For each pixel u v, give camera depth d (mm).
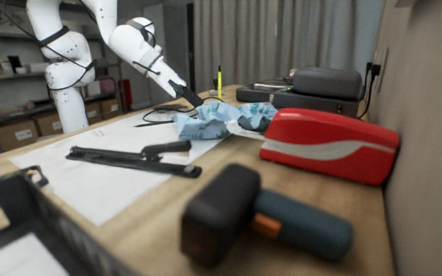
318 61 2179
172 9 3754
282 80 866
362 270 176
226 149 422
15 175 210
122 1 3432
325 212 197
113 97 3474
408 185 206
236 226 176
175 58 4131
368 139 276
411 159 214
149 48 554
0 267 174
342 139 295
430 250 140
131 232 225
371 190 288
